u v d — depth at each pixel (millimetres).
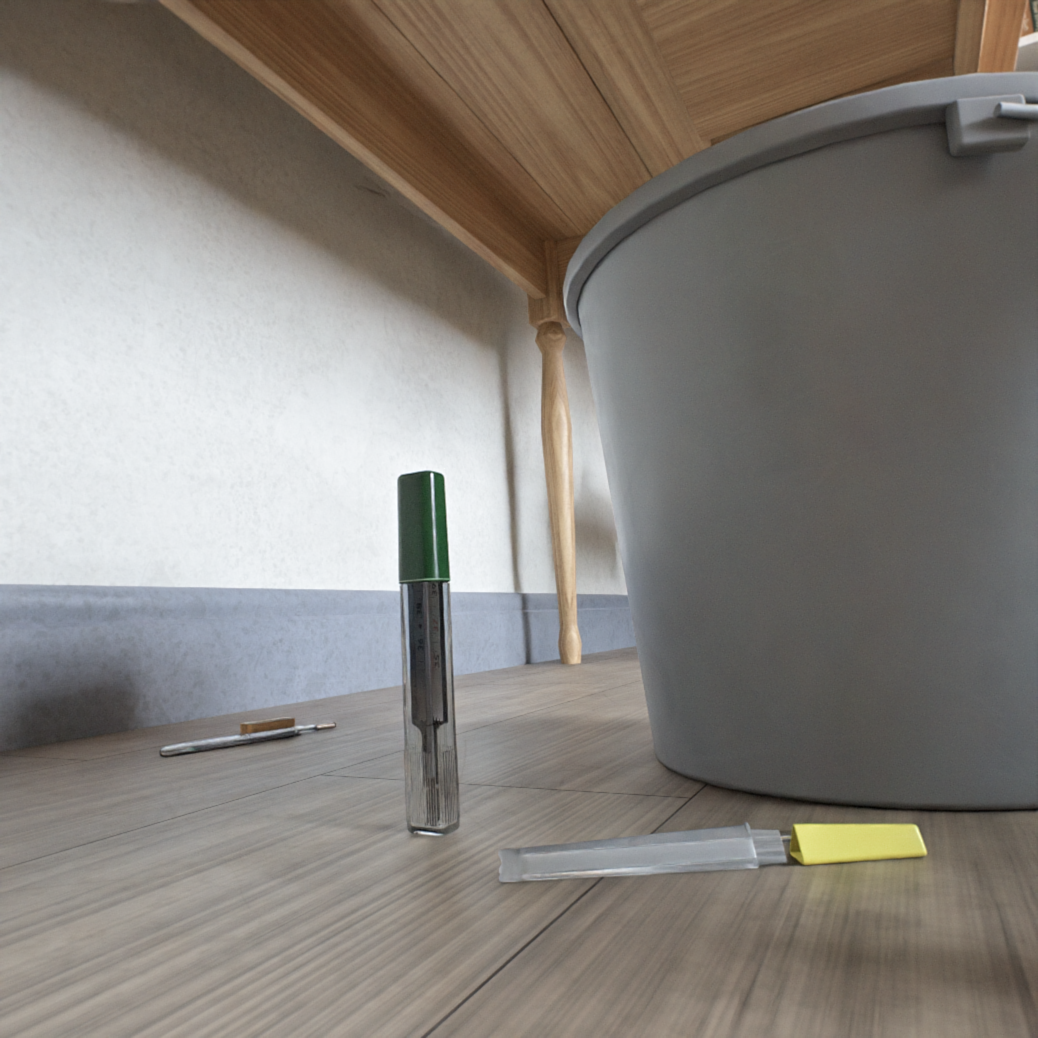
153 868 240
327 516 880
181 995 154
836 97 842
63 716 571
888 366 262
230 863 241
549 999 144
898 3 708
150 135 719
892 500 261
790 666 277
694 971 152
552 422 1240
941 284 258
